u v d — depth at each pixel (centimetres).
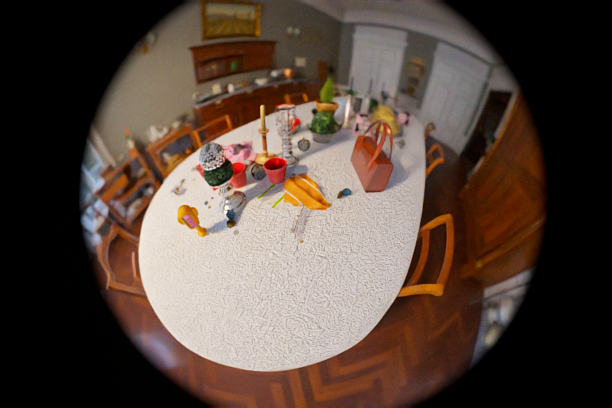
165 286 31.4
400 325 76.8
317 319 34.9
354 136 112.8
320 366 58.1
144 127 106.4
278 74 223.6
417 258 118.1
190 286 35.1
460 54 142.2
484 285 77.1
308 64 311.8
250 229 54.6
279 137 104.5
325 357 25.9
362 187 73.5
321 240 53.8
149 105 97.2
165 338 43.0
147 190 127.7
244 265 44.9
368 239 54.4
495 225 74.8
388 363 54.3
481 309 60.8
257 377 46.1
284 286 41.7
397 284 41.7
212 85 171.2
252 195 66.2
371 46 293.3
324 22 231.4
